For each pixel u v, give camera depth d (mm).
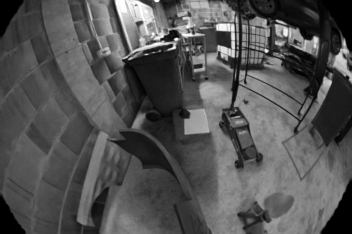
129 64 943
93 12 594
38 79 296
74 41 515
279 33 3295
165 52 837
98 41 795
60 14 248
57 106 484
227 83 1871
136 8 1378
